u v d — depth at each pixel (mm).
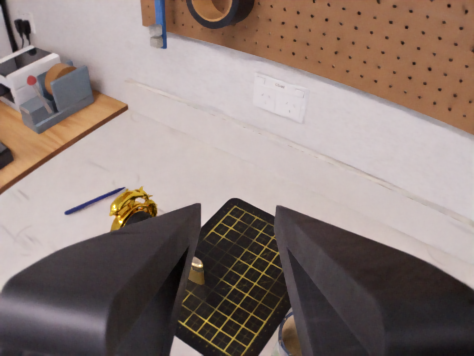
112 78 967
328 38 547
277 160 768
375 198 677
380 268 65
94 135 876
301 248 93
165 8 691
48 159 819
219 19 553
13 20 1119
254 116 761
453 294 52
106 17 836
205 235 659
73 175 763
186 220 99
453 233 614
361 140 647
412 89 516
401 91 528
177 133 893
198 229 121
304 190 763
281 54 613
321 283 77
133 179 763
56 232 644
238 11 533
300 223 99
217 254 629
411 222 658
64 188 732
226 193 746
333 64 569
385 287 56
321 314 91
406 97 529
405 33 473
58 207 691
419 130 568
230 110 789
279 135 752
